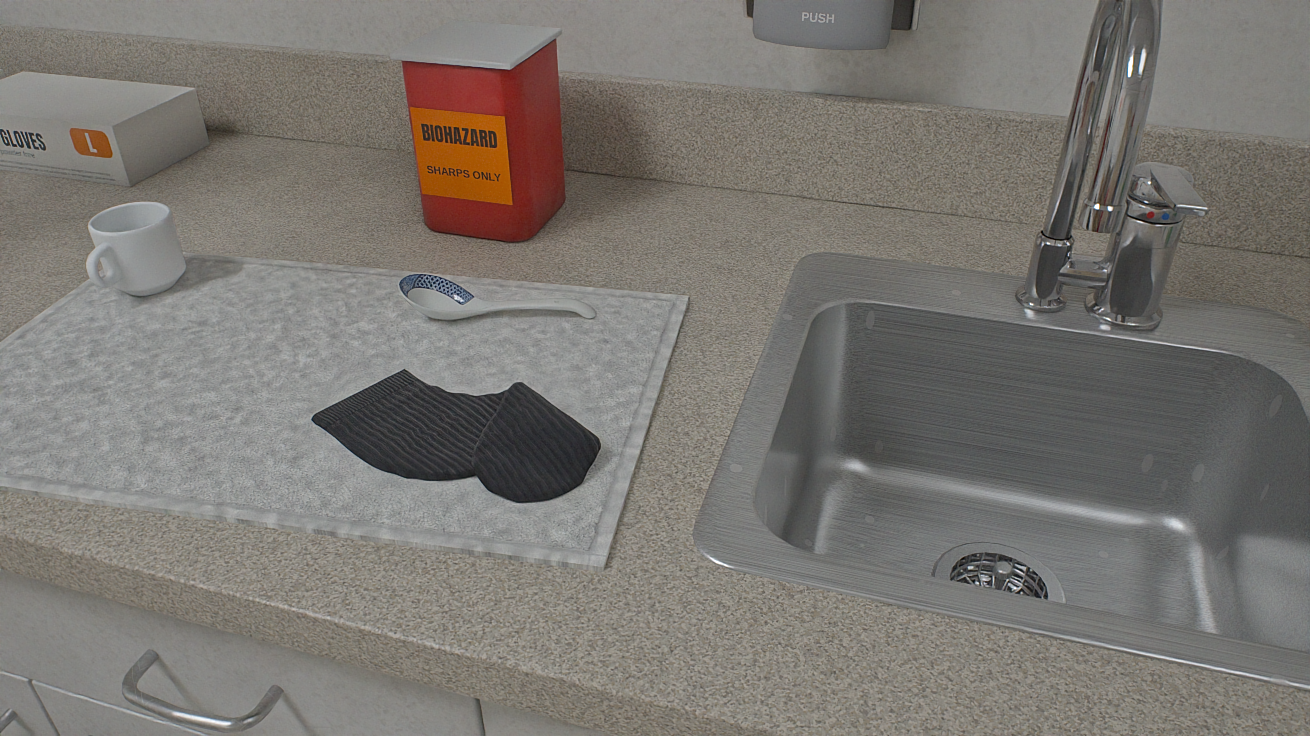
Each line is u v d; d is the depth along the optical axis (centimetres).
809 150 93.1
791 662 48.6
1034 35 85.6
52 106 100.7
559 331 74.3
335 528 56.2
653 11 94.4
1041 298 76.8
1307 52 80.1
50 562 56.5
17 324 76.4
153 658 63.2
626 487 59.2
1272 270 83.1
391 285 80.5
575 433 60.9
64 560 55.9
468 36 84.7
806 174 94.5
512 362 70.8
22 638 68.2
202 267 83.4
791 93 91.6
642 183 99.1
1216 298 79.1
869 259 84.3
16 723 76.3
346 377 69.2
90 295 79.4
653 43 96.1
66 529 56.8
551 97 86.9
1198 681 47.4
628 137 97.9
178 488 59.2
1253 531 70.2
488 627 50.6
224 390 67.9
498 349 72.2
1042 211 89.7
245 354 71.8
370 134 106.7
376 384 67.6
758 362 70.9
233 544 55.7
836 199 95.0
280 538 56.1
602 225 90.9
